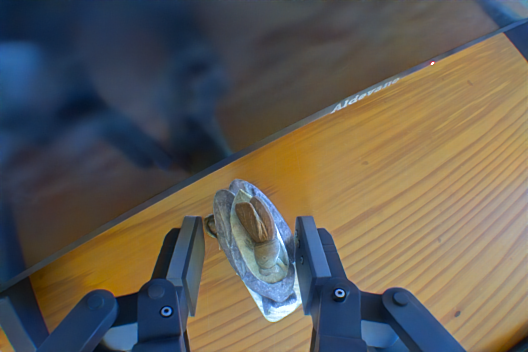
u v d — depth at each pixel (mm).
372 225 183
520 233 181
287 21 60
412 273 174
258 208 89
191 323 164
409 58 118
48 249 97
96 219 99
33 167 54
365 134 201
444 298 169
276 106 98
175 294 77
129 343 75
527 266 173
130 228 180
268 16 56
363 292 87
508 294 168
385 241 180
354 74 105
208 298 169
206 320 165
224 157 115
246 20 54
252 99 85
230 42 58
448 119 207
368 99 209
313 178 191
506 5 112
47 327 157
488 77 221
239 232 100
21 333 134
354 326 71
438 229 182
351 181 191
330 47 79
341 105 132
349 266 176
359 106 207
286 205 186
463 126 205
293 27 63
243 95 80
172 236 108
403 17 81
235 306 168
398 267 175
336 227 183
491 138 203
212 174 191
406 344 68
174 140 82
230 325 164
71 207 80
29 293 157
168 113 69
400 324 70
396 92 212
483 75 222
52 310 161
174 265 89
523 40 221
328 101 118
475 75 221
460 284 171
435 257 177
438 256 177
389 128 203
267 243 93
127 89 53
